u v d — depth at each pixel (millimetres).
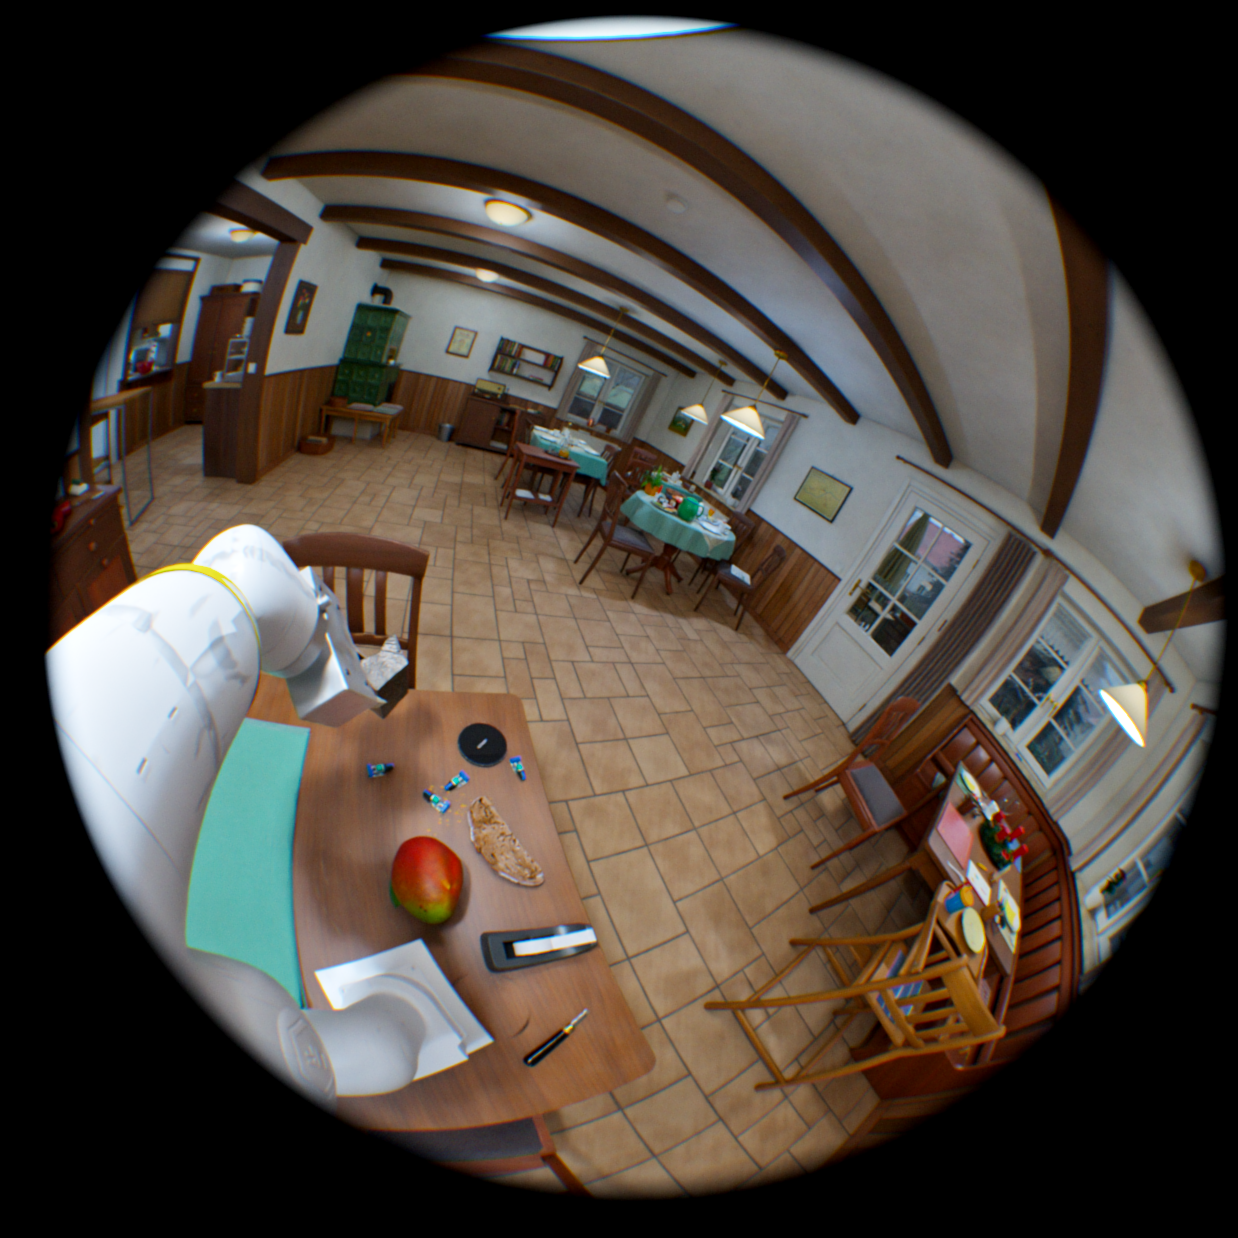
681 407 5331
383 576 751
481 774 557
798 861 1417
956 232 315
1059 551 1263
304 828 304
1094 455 526
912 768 2081
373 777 442
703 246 1273
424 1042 125
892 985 365
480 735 616
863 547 2804
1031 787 1222
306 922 198
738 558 4129
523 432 3538
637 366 5204
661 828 1365
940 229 352
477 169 701
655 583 3452
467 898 368
